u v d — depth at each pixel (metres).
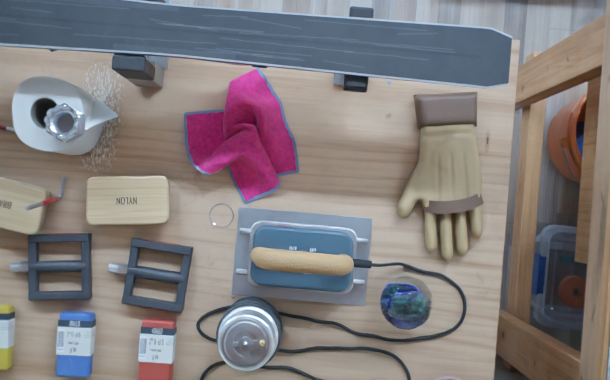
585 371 1.119
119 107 1.137
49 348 1.125
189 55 0.989
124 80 1.139
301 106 1.138
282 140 1.128
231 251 1.130
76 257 1.129
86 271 1.112
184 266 1.112
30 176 1.133
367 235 1.130
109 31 0.990
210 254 1.130
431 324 1.127
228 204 1.133
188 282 1.129
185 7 0.991
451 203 1.102
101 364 1.124
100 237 1.131
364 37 0.991
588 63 1.321
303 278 1.074
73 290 1.123
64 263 1.112
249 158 1.093
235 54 0.989
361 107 1.138
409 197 1.112
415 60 0.990
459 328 1.127
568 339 2.021
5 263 1.129
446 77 0.989
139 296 1.122
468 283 1.129
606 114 1.124
